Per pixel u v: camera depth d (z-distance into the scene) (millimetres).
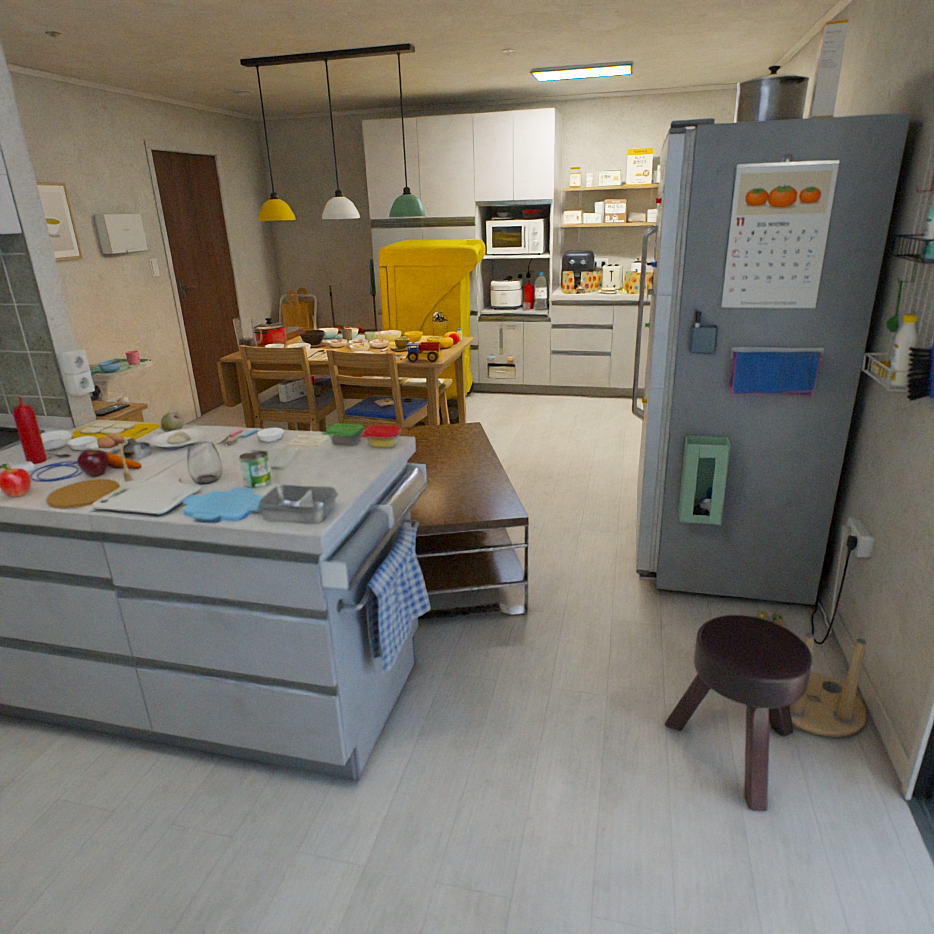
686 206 2215
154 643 1813
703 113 5099
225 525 1581
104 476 1901
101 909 1589
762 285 2230
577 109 5295
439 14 2913
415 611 2090
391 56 3701
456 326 4724
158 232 4799
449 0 2717
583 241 5650
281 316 6297
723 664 1770
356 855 1701
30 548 1793
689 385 2423
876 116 1997
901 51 2216
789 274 2198
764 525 2549
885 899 1554
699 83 4916
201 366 5377
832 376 2295
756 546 2588
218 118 5391
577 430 4784
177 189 4970
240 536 1575
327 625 1648
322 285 6366
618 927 1513
